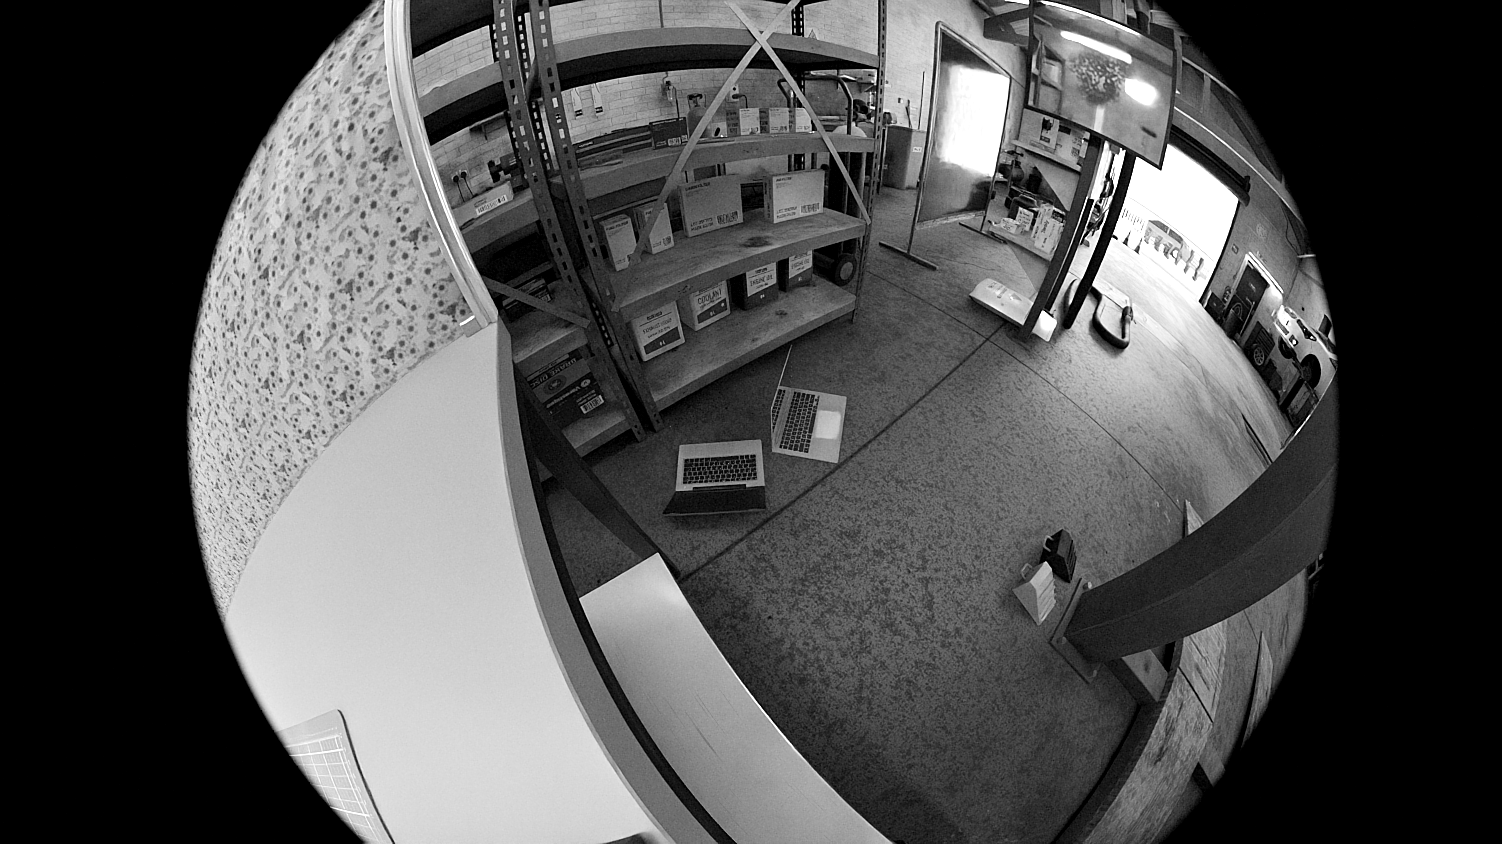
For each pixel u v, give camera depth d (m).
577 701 0.090
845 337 1.542
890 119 2.593
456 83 0.223
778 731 0.473
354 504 0.135
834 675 0.712
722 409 1.285
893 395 1.301
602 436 1.068
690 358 1.268
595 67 0.539
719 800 0.376
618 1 1.035
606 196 1.983
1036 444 1.115
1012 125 4.879
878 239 2.372
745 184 2.446
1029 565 0.778
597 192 0.598
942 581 0.843
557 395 1.038
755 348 1.291
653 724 0.477
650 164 0.625
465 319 0.247
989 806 0.377
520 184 1.467
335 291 0.125
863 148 0.929
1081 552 0.815
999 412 1.227
